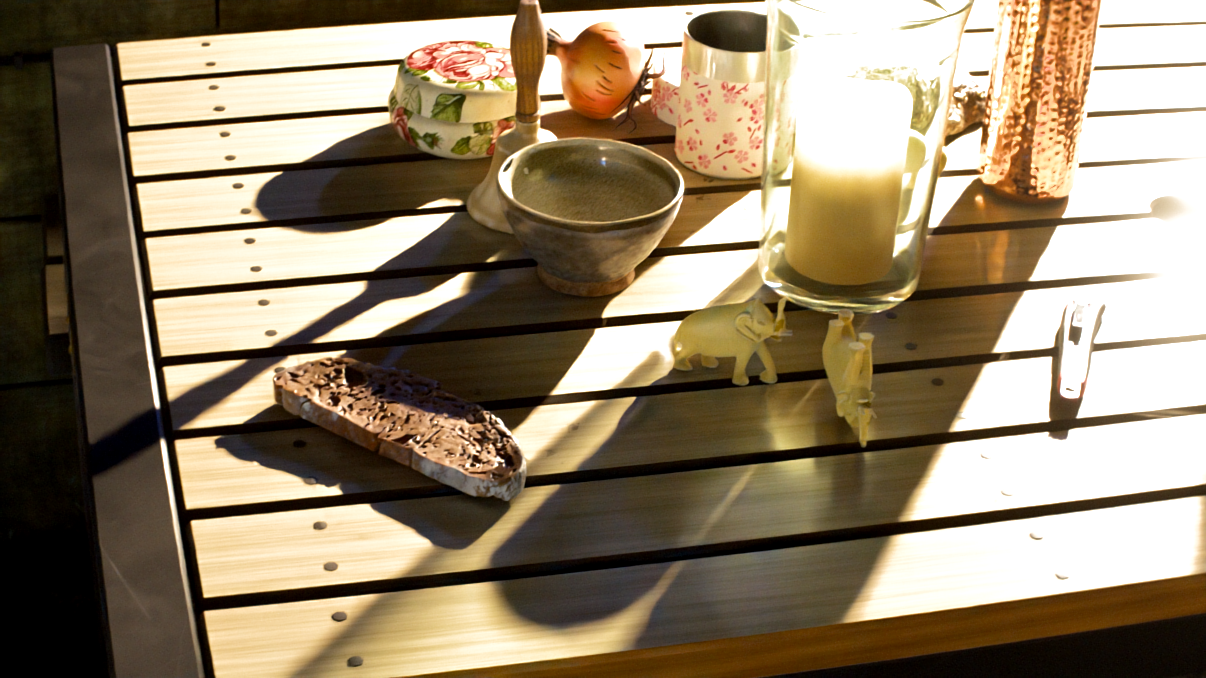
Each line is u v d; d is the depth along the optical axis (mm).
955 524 1363
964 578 1312
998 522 1371
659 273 1591
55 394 2449
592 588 1291
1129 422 1468
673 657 1251
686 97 1701
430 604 1272
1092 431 1447
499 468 1356
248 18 2251
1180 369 1516
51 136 2292
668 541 1331
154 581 1275
